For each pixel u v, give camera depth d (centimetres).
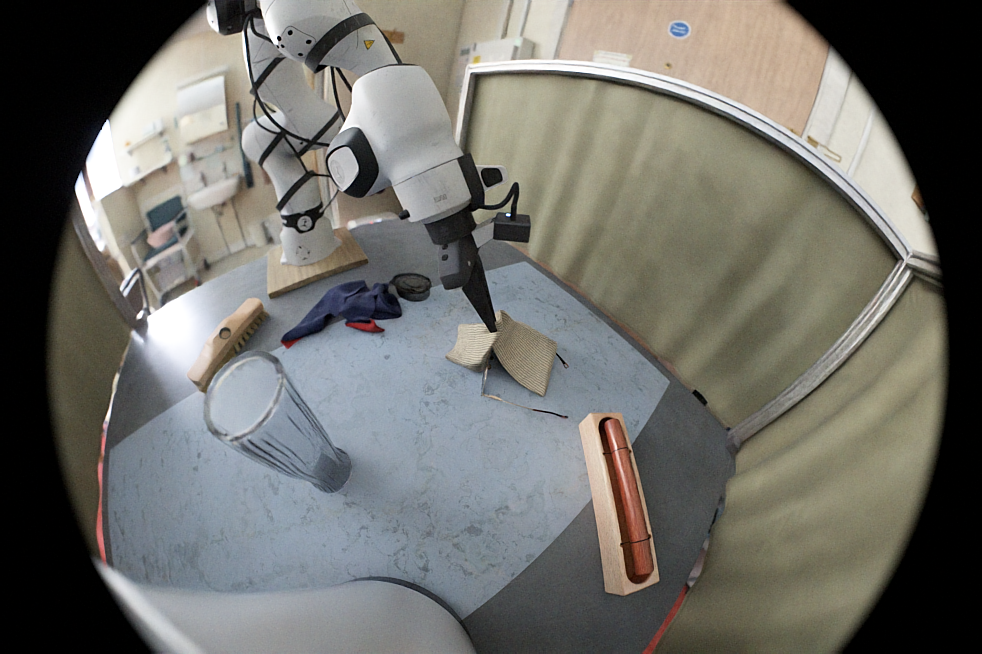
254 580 14.5
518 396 41.6
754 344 36.5
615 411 43.0
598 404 43.4
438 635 9.5
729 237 33.0
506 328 42.5
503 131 60.6
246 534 17.9
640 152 38.7
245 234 170.2
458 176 21.8
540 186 62.8
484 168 23.9
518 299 59.2
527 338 45.0
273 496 22.6
